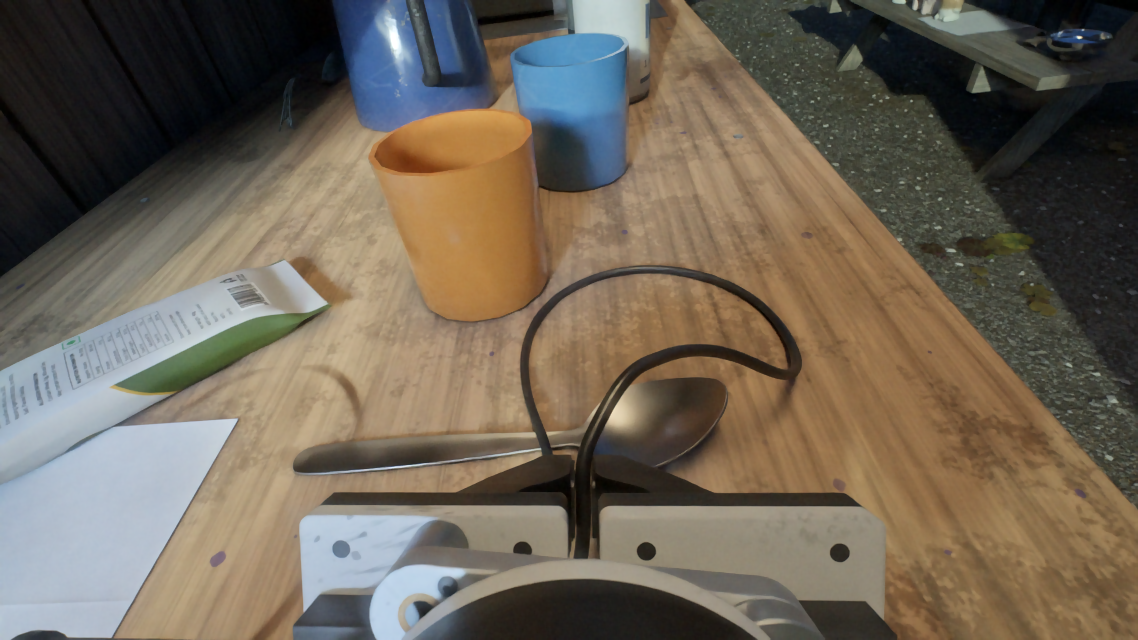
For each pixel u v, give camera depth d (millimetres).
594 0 456
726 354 179
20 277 395
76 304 356
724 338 260
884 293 271
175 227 428
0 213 424
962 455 199
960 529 179
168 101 606
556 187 394
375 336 293
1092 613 157
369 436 240
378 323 302
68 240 434
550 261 328
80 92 500
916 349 241
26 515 228
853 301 269
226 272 365
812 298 275
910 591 167
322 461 231
